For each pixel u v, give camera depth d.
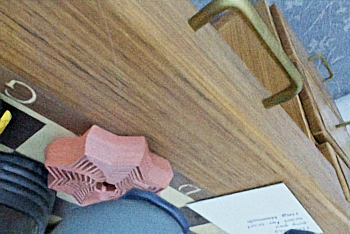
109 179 0.160
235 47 0.717
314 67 0.806
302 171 0.188
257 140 0.156
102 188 0.175
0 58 0.121
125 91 0.132
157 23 0.113
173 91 0.130
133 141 0.154
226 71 0.198
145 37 0.109
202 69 0.128
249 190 0.200
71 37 0.110
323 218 0.235
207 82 0.128
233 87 0.151
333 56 0.964
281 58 0.195
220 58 0.200
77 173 0.166
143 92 0.132
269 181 0.191
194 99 0.133
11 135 0.166
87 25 0.105
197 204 0.223
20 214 0.173
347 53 0.951
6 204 0.166
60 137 0.163
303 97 0.510
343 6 0.826
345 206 0.247
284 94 0.224
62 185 0.172
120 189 0.171
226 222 0.250
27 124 0.156
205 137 0.156
